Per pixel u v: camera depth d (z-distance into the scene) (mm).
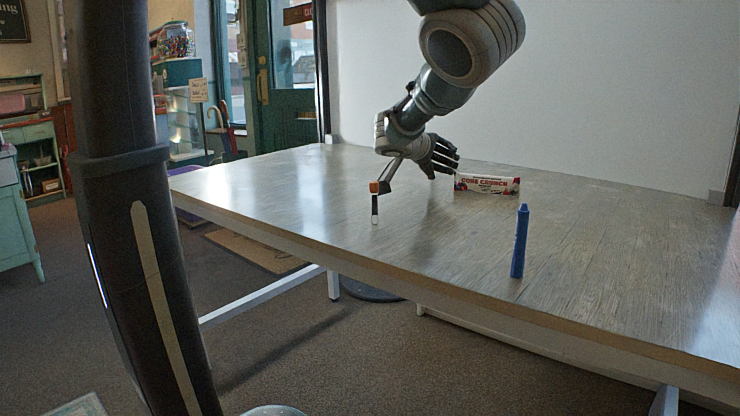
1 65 3300
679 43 768
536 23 999
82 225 413
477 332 1569
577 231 671
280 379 1344
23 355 1335
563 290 488
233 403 1221
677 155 846
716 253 542
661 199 828
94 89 342
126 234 384
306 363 1429
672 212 741
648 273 506
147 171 390
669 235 628
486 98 1165
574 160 1042
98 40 329
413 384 1308
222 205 876
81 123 367
